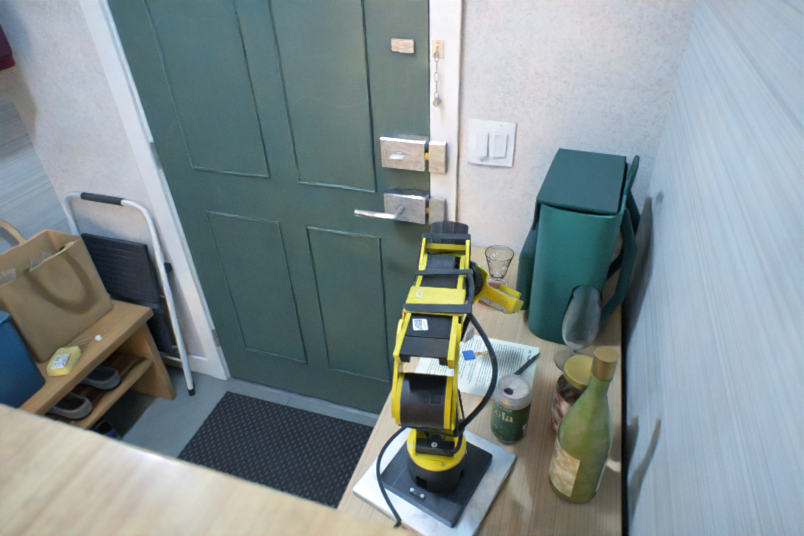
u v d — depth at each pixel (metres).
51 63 1.612
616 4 1.055
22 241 1.772
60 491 0.124
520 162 1.307
